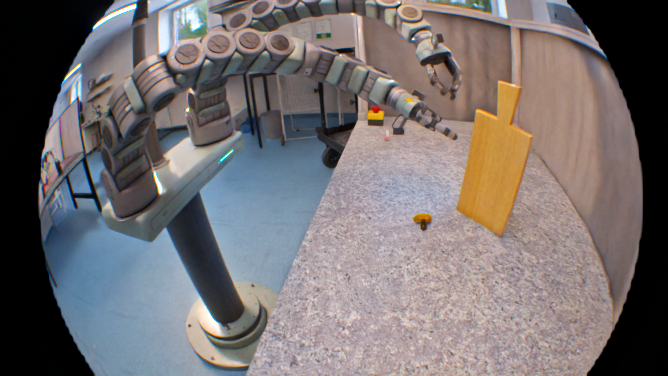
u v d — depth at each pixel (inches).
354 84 28.65
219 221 81.65
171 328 49.43
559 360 12.88
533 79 39.22
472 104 52.29
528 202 30.13
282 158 114.38
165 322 50.56
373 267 24.26
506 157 22.49
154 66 17.14
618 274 14.57
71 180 132.80
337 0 26.78
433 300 20.73
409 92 53.91
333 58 27.41
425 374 15.54
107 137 18.48
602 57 13.03
